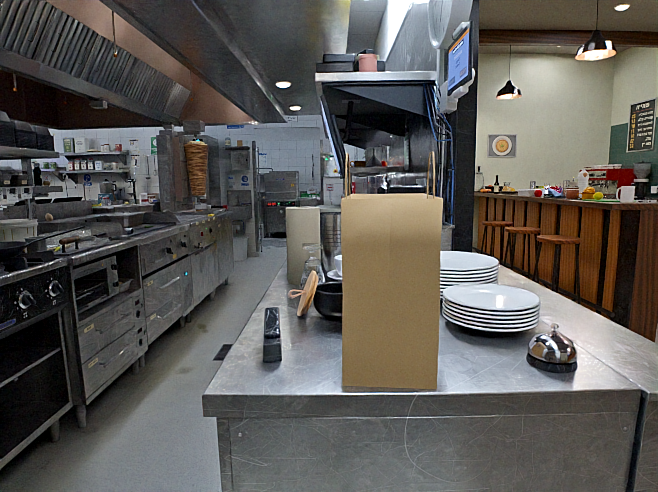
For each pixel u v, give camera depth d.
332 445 0.647
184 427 2.066
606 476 0.649
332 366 0.732
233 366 0.736
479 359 0.749
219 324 3.602
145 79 3.824
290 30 2.207
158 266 2.871
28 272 1.620
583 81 5.710
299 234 1.289
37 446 1.897
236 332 3.405
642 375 0.667
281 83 3.347
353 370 0.658
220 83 3.003
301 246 1.295
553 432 0.639
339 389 0.649
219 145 6.568
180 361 2.853
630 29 4.671
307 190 9.439
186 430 2.040
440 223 0.606
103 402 2.305
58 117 5.121
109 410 2.221
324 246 1.466
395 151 3.218
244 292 4.654
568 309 1.024
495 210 5.393
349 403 0.636
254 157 6.587
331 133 1.955
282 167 9.660
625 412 0.632
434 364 0.639
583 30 4.726
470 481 0.654
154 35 1.957
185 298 3.389
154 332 2.789
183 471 1.741
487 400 0.632
